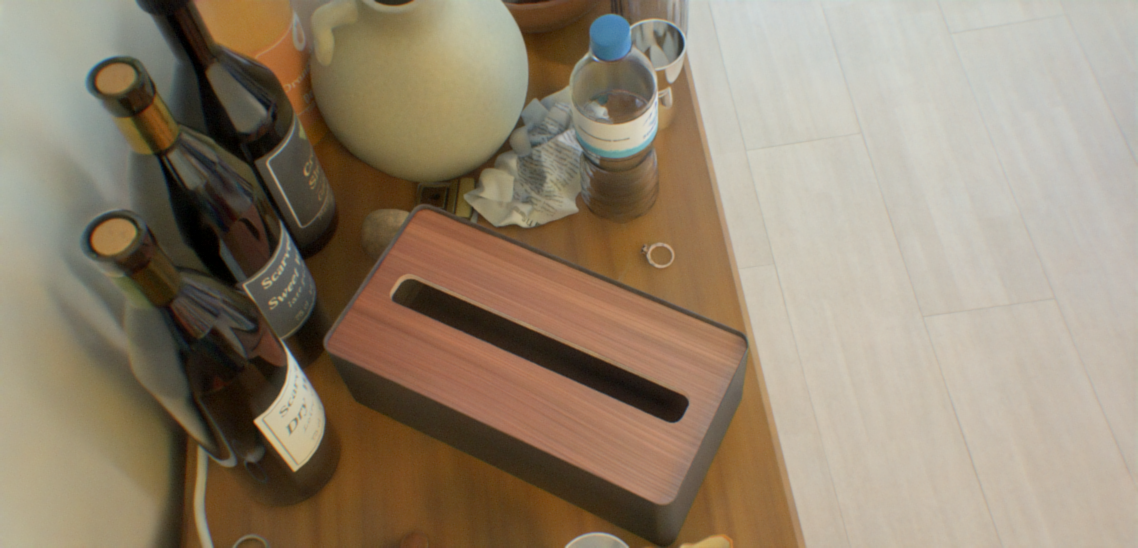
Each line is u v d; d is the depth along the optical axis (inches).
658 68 34.19
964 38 78.25
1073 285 68.40
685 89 37.97
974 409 64.94
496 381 29.64
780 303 69.14
